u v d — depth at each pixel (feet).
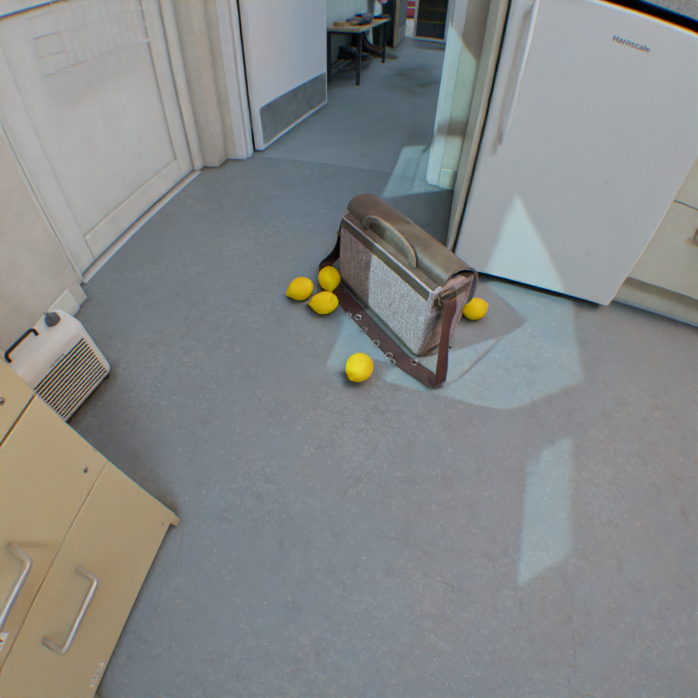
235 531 2.429
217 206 4.879
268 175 5.412
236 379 3.189
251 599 2.159
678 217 2.736
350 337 3.478
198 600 2.134
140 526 1.881
